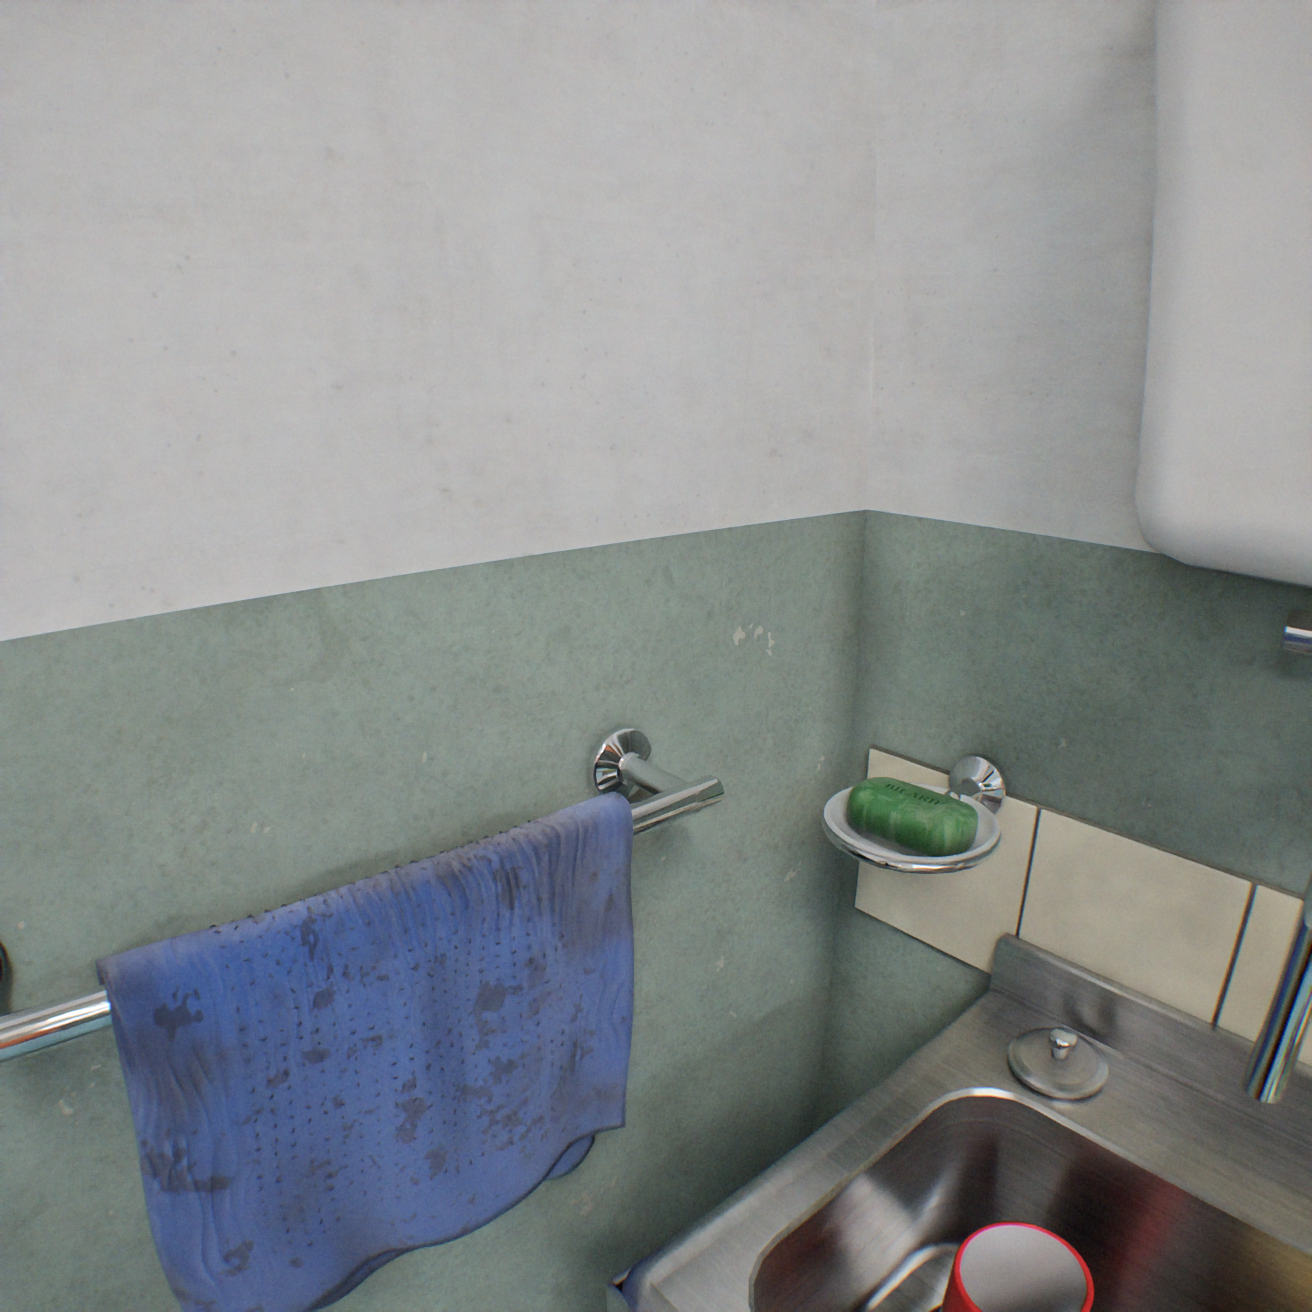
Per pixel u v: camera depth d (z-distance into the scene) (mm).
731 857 648
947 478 606
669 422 524
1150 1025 529
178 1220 325
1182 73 311
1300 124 280
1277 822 465
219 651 383
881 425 641
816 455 616
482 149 410
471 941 401
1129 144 460
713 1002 674
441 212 405
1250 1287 402
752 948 691
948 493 608
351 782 440
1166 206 332
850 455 641
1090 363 510
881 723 690
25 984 349
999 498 578
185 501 360
